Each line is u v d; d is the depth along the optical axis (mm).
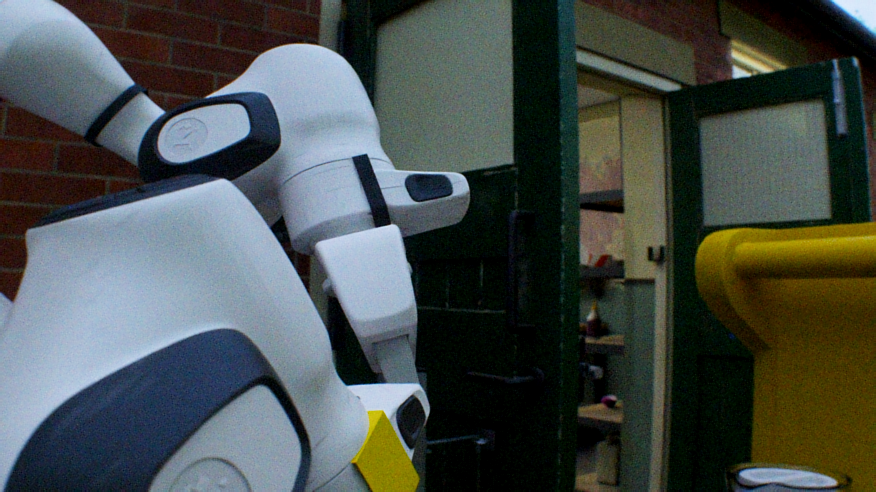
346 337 1723
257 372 201
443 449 1424
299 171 497
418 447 1178
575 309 1205
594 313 3375
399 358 441
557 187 1211
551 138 1228
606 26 2499
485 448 1308
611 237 4766
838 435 1078
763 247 1107
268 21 1697
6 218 1315
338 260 414
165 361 185
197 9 1584
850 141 2151
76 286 191
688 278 2605
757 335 1174
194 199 219
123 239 202
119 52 1469
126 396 168
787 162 2349
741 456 2388
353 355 1694
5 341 182
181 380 181
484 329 1335
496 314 1312
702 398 2531
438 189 501
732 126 2516
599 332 3363
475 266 1382
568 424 1183
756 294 1173
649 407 2822
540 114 1251
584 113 5001
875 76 4402
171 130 501
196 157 490
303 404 245
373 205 483
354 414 273
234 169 496
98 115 616
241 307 225
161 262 206
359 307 400
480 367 1337
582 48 2423
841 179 2183
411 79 1605
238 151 491
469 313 1372
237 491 182
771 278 1107
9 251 1316
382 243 420
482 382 1243
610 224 4779
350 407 274
